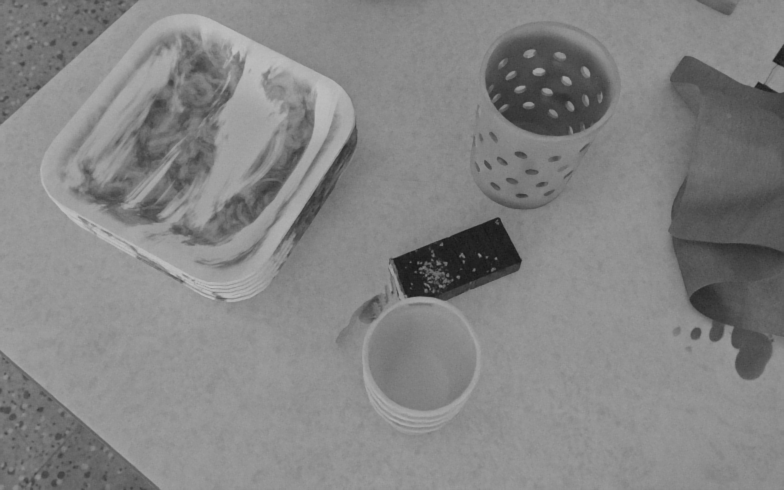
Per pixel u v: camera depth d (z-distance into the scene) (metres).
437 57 0.755
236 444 0.614
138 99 0.660
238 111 0.674
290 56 0.753
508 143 0.594
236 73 0.673
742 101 0.670
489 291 0.664
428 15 0.774
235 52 0.666
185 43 0.673
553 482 0.606
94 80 0.740
